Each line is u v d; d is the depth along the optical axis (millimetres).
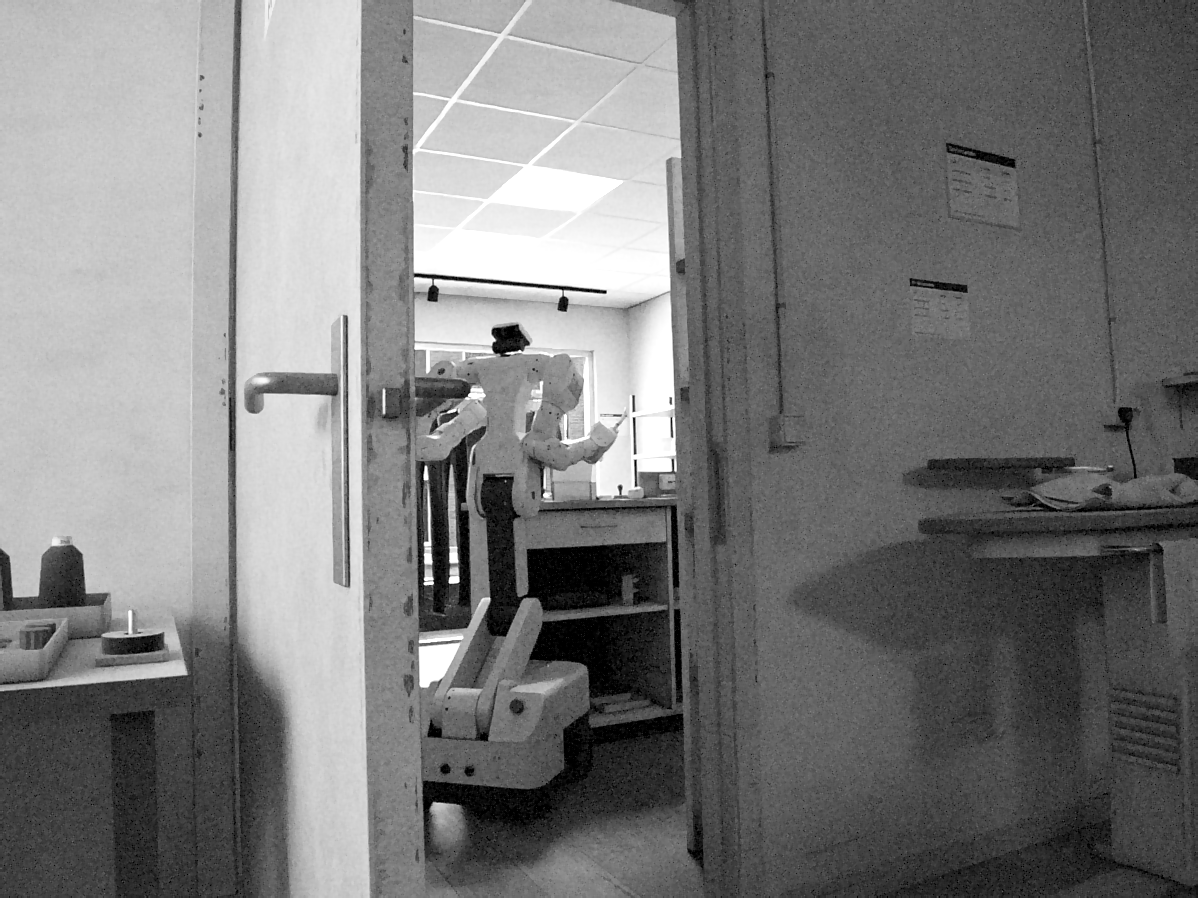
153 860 850
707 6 2023
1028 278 2475
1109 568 2116
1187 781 1936
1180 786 1948
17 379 1365
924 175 2312
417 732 621
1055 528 1699
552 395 3013
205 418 1475
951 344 2312
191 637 1449
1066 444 2502
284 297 967
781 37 2122
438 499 5005
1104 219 2638
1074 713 2445
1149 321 2734
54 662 894
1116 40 2772
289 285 934
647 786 2941
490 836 2528
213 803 1438
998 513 1943
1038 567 2412
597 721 3430
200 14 1510
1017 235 2467
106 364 1425
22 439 1363
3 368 1357
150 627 1185
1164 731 1985
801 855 1985
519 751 2620
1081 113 2651
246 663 1336
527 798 2611
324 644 740
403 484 629
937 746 2197
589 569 4085
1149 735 2005
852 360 2151
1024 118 2521
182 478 1466
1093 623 2507
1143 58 2836
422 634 6485
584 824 2607
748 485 1967
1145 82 2829
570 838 2500
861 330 2171
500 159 4575
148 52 1482
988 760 2277
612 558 4042
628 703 3603
